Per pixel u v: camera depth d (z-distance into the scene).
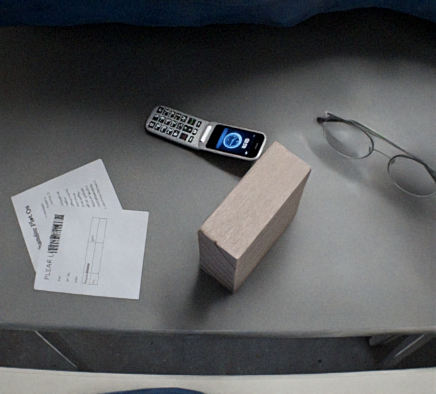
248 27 0.563
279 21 0.463
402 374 0.441
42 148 0.501
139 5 0.459
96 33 0.561
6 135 0.507
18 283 0.445
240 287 0.445
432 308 0.435
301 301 0.440
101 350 1.133
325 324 0.431
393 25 0.568
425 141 0.505
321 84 0.532
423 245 0.460
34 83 0.533
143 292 0.443
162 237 0.463
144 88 0.529
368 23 0.569
